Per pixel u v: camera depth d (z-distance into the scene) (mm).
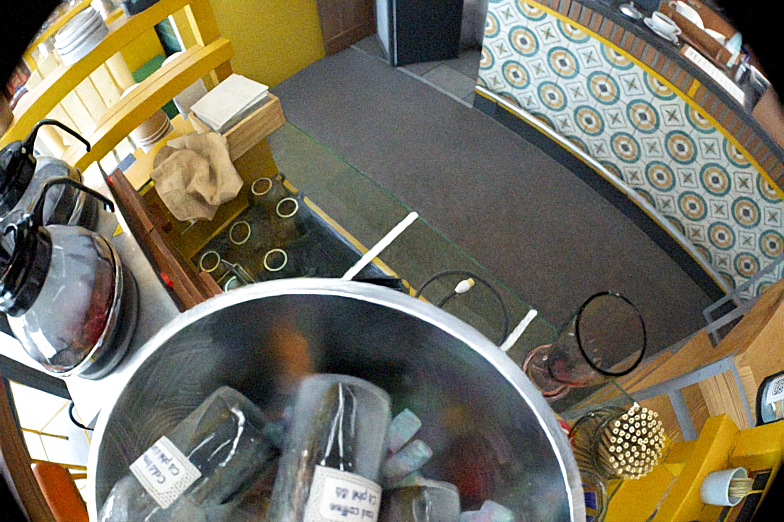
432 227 1631
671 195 1331
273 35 1773
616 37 1024
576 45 1198
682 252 1461
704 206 1205
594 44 1130
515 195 1691
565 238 1598
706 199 1176
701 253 1361
